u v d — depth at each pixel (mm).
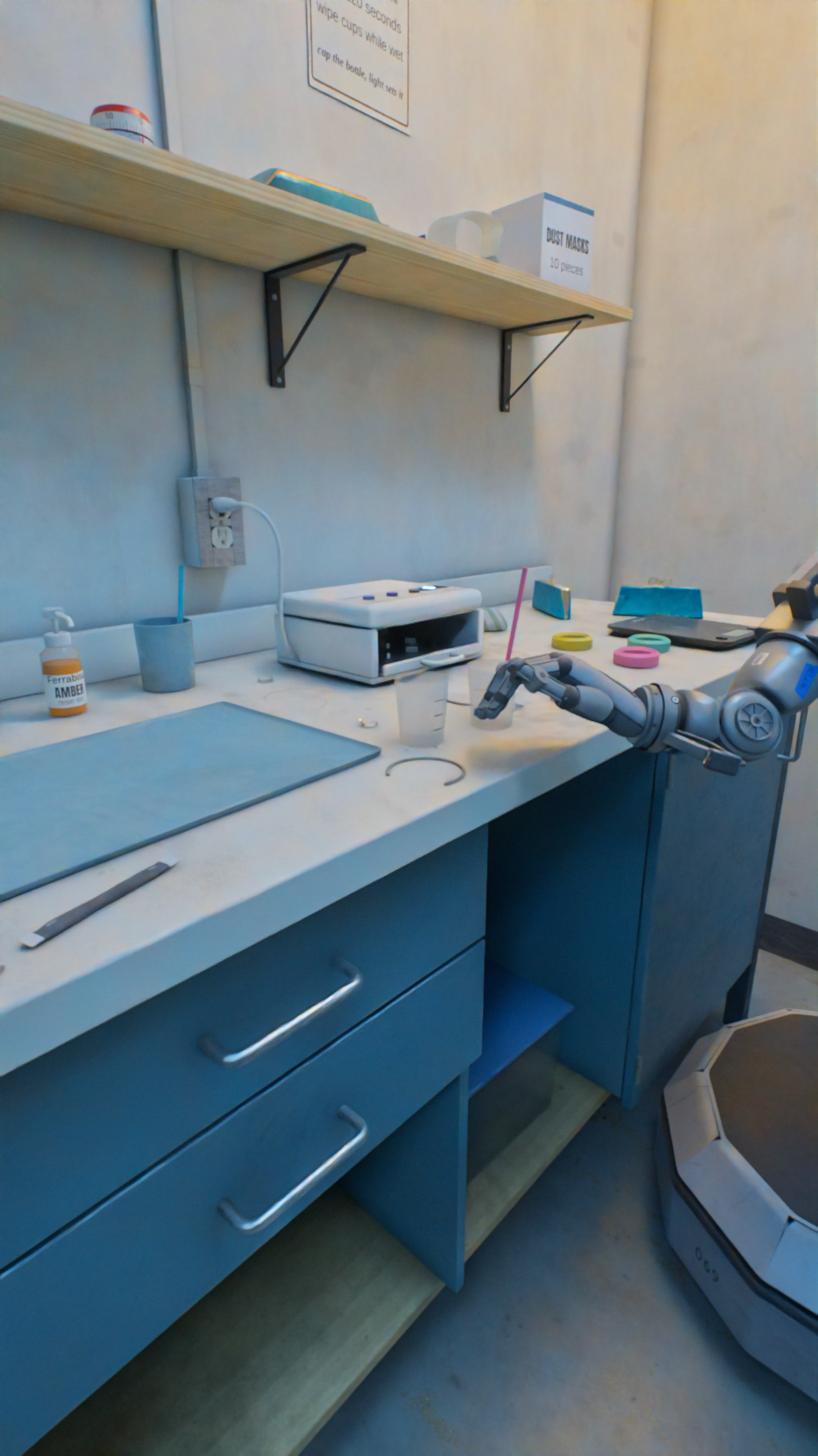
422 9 1165
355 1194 1021
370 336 1223
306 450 1176
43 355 875
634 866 1076
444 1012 720
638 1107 1427
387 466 1309
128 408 960
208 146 966
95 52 850
